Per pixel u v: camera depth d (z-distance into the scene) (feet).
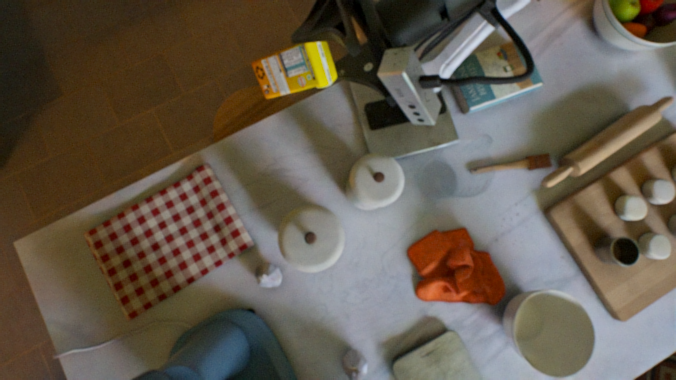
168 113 5.487
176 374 1.444
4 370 4.775
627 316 2.201
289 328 2.186
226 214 2.226
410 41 0.985
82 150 5.338
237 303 2.201
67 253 2.217
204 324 2.076
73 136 5.370
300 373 2.143
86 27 5.689
